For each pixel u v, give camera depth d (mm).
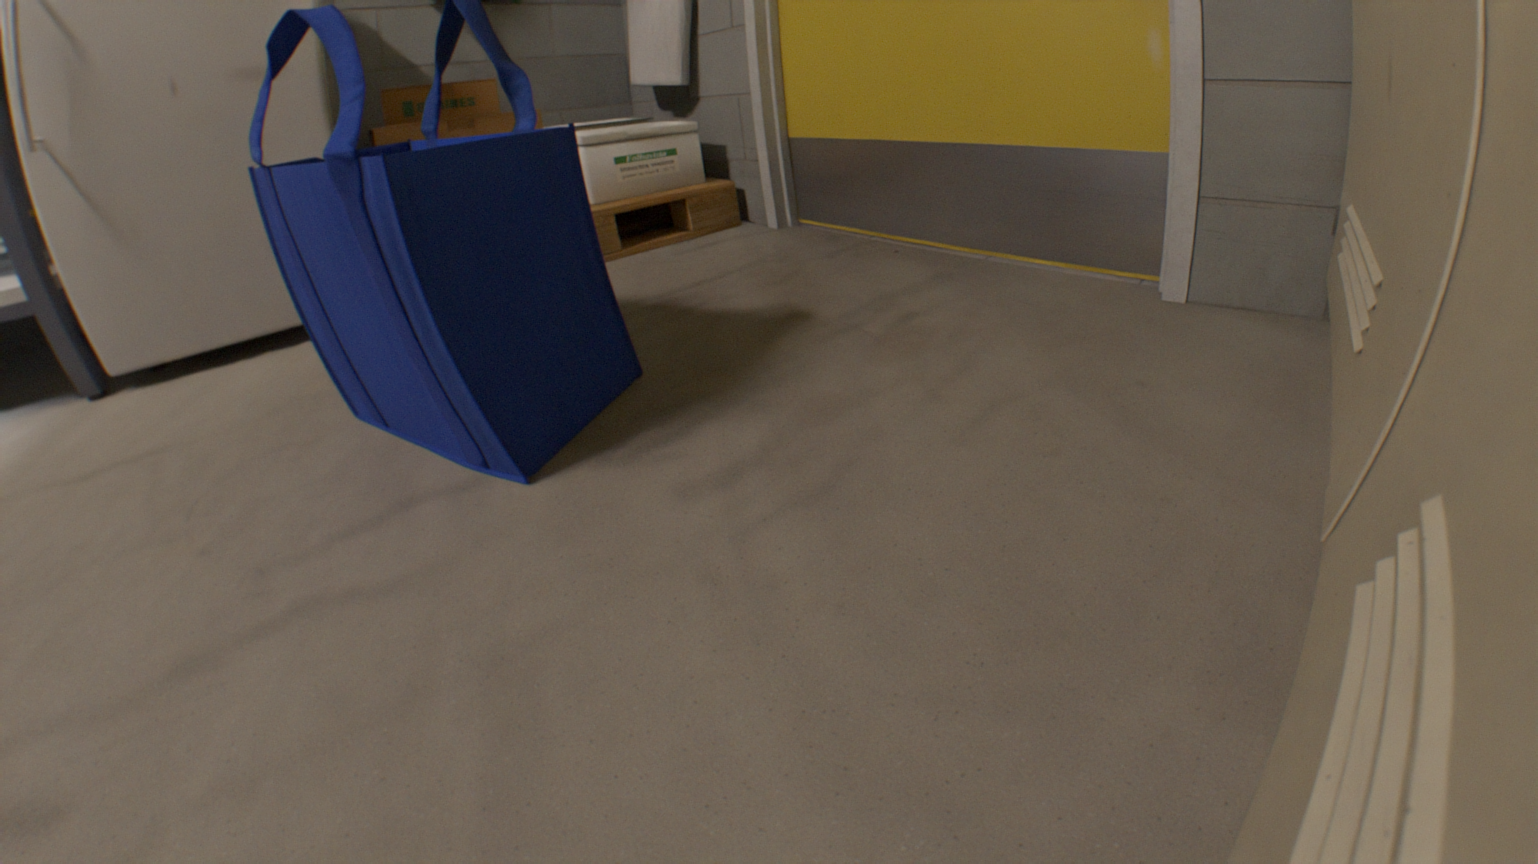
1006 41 896
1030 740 166
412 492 316
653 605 259
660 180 1185
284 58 307
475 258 378
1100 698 192
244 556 157
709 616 257
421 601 202
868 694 203
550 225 468
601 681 184
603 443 449
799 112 1235
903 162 1088
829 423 511
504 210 414
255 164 483
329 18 305
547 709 150
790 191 1298
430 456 375
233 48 426
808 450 464
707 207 1248
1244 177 681
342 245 317
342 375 386
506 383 385
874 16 1042
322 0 581
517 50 1293
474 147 382
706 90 1345
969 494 400
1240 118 666
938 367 628
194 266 391
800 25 1167
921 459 451
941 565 319
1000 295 847
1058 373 598
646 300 840
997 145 956
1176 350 628
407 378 359
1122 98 810
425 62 1081
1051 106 881
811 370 623
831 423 511
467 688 144
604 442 451
